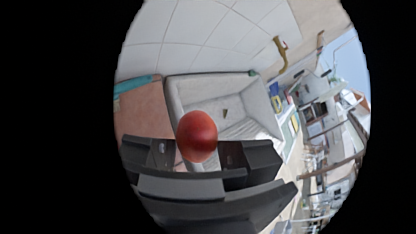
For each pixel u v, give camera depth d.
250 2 0.283
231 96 1.032
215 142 0.133
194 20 0.254
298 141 3.855
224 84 0.711
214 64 0.524
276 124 0.957
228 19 0.314
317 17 0.497
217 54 0.463
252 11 0.323
